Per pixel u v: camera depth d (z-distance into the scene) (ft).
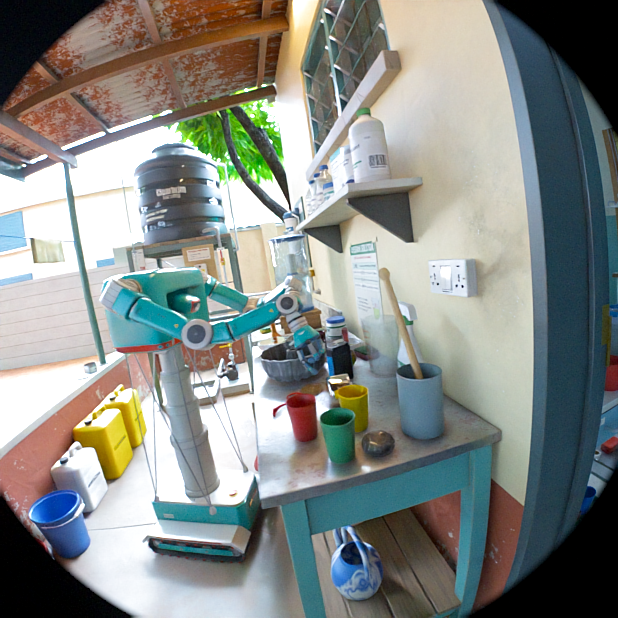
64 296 17.999
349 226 4.708
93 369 7.639
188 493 4.311
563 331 1.661
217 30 5.754
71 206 7.801
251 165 22.116
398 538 3.311
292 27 5.800
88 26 4.419
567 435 1.770
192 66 6.937
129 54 5.522
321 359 3.713
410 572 2.847
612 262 8.095
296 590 3.410
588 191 1.554
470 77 1.830
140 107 7.884
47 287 17.757
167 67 6.425
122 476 6.165
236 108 12.726
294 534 1.936
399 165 2.975
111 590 3.373
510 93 1.554
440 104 2.192
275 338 4.682
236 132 19.449
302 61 5.710
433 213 2.579
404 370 2.438
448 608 2.324
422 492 2.121
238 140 18.725
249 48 6.940
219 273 19.448
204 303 4.607
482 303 2.174
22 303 17.563
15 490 3.966
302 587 2.002
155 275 3.530
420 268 2.937
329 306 6.584
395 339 3.752
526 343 1.818
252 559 3.952
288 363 3.489
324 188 3.864
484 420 2.274
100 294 18.373
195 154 9.299
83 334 18.433
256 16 5.913
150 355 9.238
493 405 2.192
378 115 3.180
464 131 2.017
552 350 1.660
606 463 3.275
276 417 2.869
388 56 2.527
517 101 1.525
